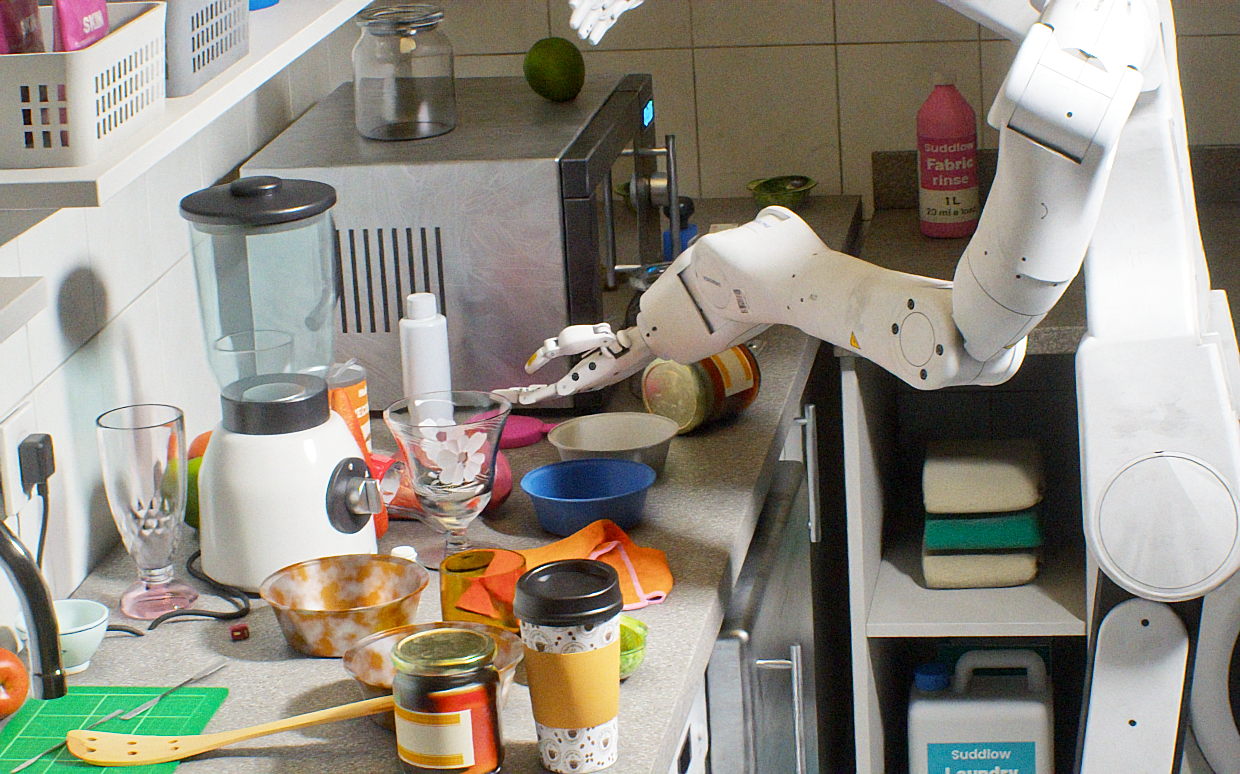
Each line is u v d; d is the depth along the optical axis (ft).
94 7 8.484
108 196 8.126
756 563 10.760
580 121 12.091
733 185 15.095
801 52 14.874
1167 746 9.899
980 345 9.202
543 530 10.550
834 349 12.983
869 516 13.652
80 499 10.360
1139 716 9.893
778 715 10.882
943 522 13.714
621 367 10.419
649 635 9.555
